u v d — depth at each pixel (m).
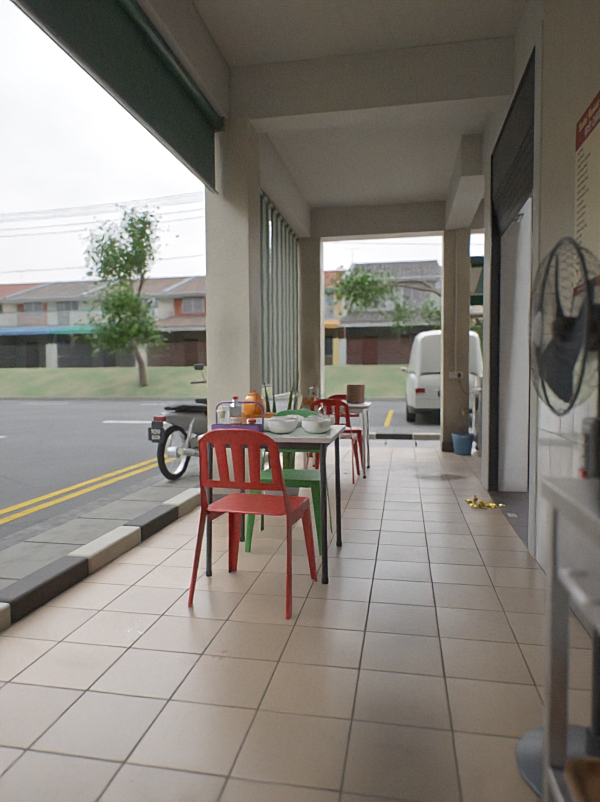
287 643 2.196
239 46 3.931
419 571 2.989
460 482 5.434
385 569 3.022
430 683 1.907
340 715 1.731
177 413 5.539
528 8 3.392
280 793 1.409
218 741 1.611
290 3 3.479
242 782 1.448
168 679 1.942
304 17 3.616
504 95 3.853
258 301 4.465
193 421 5.738
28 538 3.643
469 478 5.637
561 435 2.656
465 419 7.501
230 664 2.039
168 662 2.057
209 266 4.250
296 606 2.547
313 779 1.457
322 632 2.288
